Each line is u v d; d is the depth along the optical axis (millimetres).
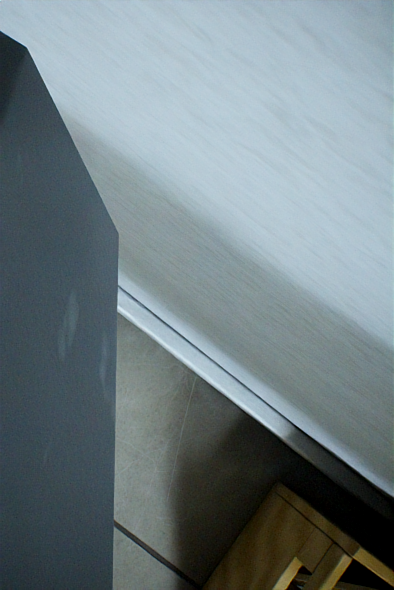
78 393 83
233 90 176
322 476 1145
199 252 389
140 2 168
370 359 332
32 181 84
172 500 1127
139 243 515
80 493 79
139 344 1117
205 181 261
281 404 897
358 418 532
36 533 72
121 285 988
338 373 423
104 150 330
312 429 906
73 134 346
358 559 942
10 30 263
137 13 175
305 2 124
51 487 75
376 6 112
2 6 244
